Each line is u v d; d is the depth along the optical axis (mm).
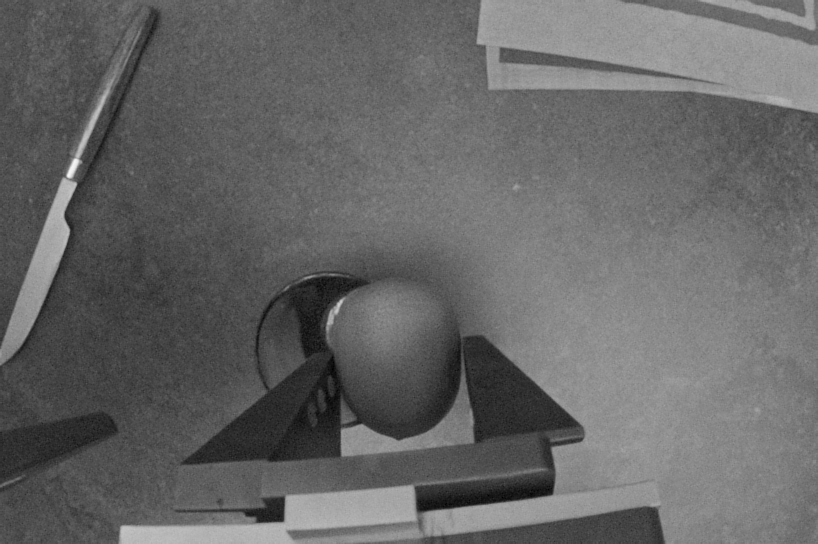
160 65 373
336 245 368
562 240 359
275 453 136
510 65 357
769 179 350
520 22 354
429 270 365
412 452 123
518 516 118
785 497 353
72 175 363
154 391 377
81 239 378
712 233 353
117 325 378
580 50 352
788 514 353
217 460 132
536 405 144
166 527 122
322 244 368
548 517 117
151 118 374
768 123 349
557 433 127
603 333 359
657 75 350
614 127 356
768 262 351
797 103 346
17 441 146
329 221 368
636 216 356
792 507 353
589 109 357
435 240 364
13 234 382
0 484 146
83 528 383
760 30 344
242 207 371
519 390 157
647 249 356
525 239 361
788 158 349
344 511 117
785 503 353
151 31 373
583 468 361
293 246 369
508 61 356
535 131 359
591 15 351
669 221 355
